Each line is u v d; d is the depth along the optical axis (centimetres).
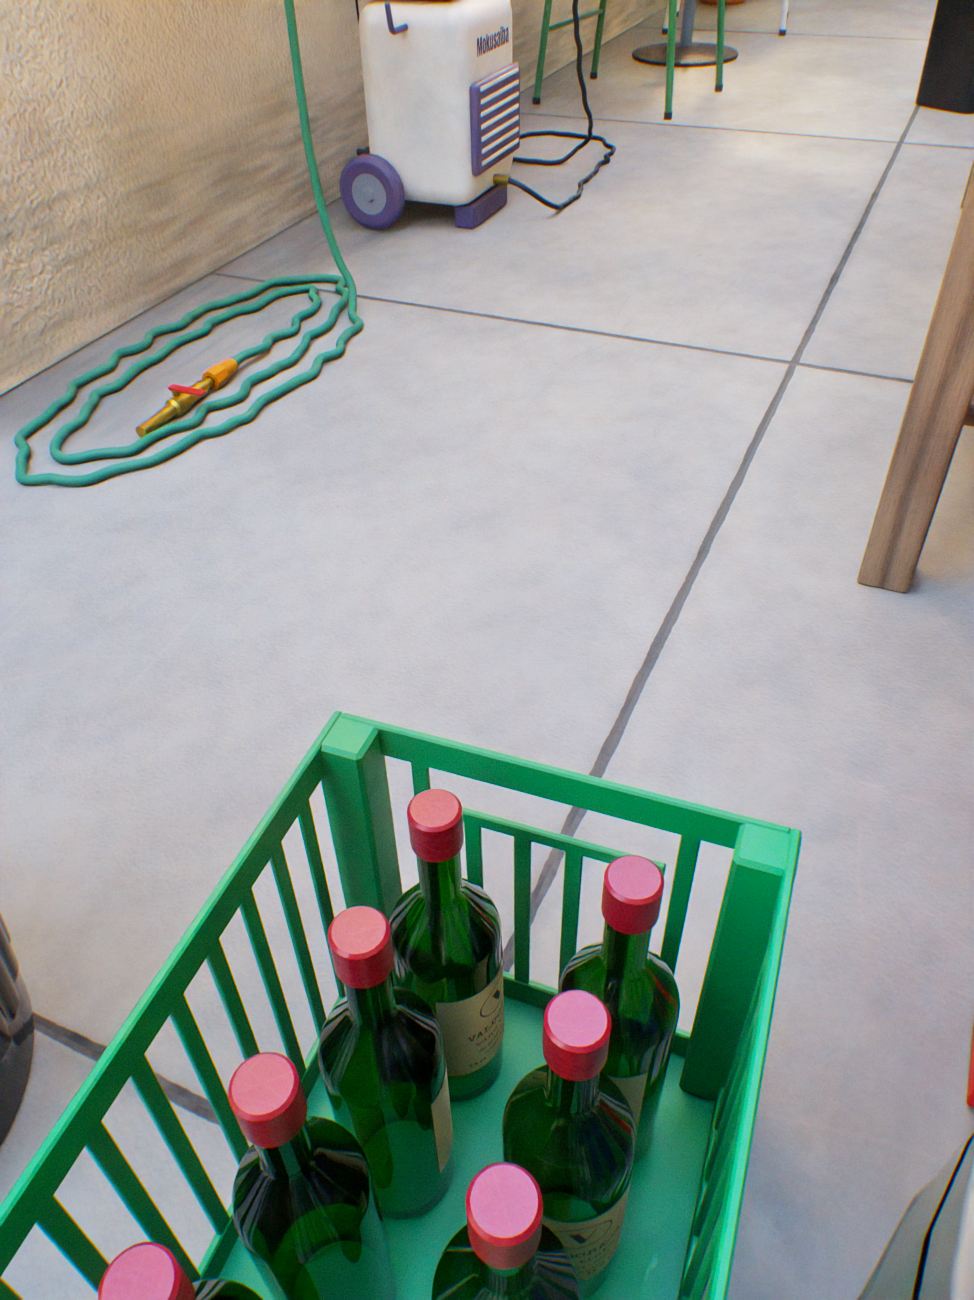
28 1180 43.4
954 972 81.8
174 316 192.0
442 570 126.4
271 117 214.1
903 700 106.0
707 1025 66.8
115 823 96.8
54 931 87.7
